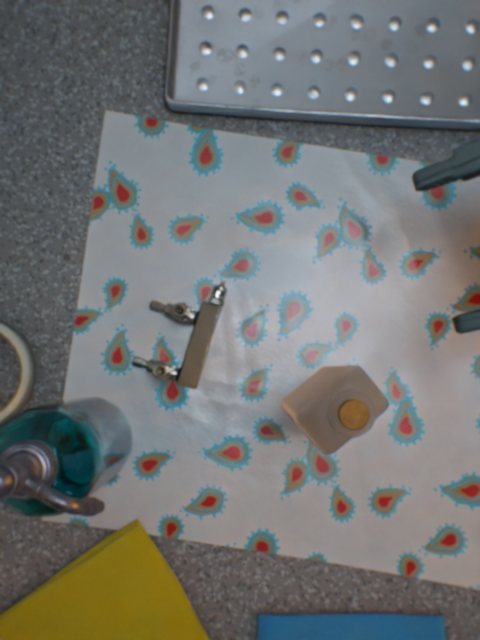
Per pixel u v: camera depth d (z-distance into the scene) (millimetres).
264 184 582
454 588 561
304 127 585
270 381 571
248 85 585
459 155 417
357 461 567
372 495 565
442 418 568
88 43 591
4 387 573
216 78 585
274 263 577
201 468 567
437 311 574
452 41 585
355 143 584
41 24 592
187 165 583
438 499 564
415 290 575
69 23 592
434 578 560
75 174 584
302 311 575
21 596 563
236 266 577
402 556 562
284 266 577
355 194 580
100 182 583
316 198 580
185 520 565
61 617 553
